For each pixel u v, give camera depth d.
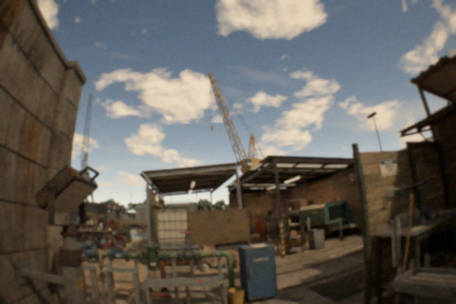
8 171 0.715
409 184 2.629
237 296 2.847
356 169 2.482
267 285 2.951
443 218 1.790
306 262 4.968
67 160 1.282
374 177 2.526
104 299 2.582
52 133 1.159
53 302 0.852
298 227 12.167
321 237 6.477
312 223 8.448
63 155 1.219
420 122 2.499
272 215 9.232
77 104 1.429
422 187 2.675
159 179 7.650
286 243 6.640
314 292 2.911
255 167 8.451
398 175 2.625
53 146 1.139
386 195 2.489
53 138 1.152
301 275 3.962
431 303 1.399
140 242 11.480
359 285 2.714
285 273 4.297
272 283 2.971
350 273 3.400
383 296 2.074
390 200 2.482
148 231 5.718
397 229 1.884
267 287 2.941
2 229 0.554
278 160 6.859
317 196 10.637
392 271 2.196
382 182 2.532
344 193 8.631
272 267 3.048
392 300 1.874
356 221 7.757
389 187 2.534
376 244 2.266
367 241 2.192
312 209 8.515
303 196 11.982
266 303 2.791
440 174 2.863
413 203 2.554
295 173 9.357
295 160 6.967
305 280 3.599
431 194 2.686
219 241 4.315
